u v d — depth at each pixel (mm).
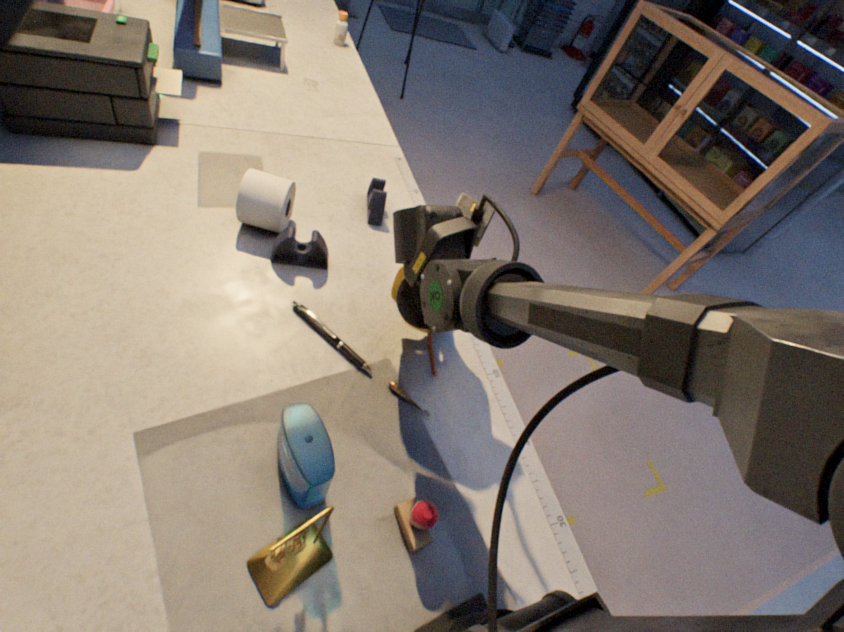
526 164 2966
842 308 3147
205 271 552
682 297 169
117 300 490
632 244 2733
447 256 359
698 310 154
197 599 349
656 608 1342
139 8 923
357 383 565
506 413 559
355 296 603
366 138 870
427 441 501
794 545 1659
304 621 362
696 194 1934
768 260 3249
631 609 1317
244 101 820
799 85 1875
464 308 284
